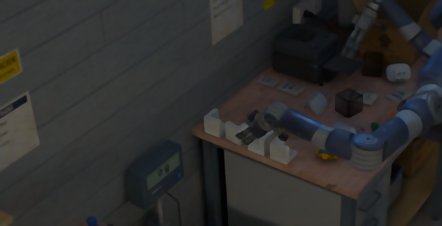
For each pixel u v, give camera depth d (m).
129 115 2.865
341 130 2.315
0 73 2.308
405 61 3.484
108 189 2.896
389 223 3.721
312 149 3.056
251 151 3.064
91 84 2.647
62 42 2.479
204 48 3.125
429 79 2.541
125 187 2.977
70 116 2.611
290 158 2.992
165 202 3.231
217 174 3.347
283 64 3.473
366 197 3.225
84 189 2.785
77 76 2.580
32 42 2.377
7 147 2.420
